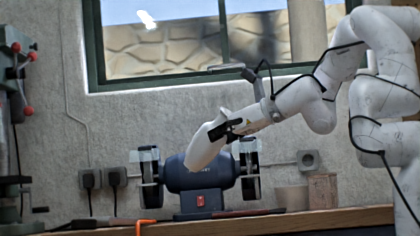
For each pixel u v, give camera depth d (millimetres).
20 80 3305
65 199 3421
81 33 3475
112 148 3423
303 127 3388
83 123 3424
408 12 2481
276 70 3475
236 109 3406
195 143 2831
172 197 3399
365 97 2334
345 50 2583
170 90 3425
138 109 3428
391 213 2706
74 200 3419
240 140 3070
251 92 3407
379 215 2708
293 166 3382
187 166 2855
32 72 3460
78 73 3449
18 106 3284
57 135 3439
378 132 2319
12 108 3272
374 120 2323
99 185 3375
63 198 3422
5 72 3126
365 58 3459
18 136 3447
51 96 3449
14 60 3083
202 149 2821
